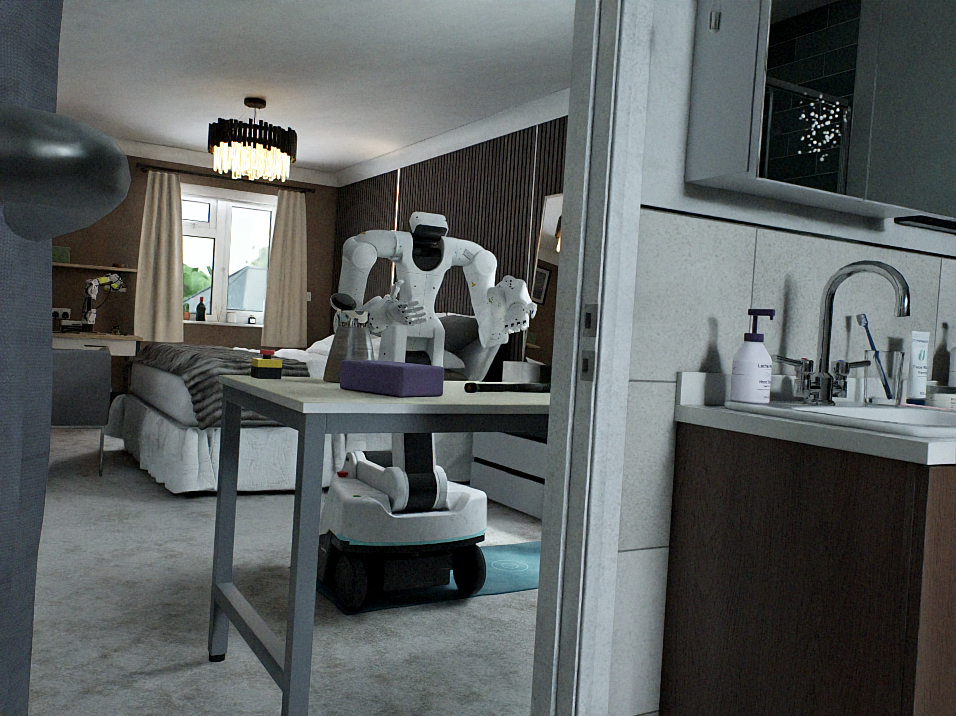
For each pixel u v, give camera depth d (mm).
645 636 1508
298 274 7916
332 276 8222
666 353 1499
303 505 1744
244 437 4495
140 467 4960
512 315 2656
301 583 1751
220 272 7848
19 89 326
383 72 4765
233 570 3205
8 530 341
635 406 1468
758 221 1613
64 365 4720
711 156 1455
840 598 1225
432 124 5903
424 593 3052
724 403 1488
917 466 1136
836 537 1234
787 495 1309
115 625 2588
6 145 159
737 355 1471
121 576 3060
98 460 5342
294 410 1803
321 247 8153
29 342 357
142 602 2802
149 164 7324
